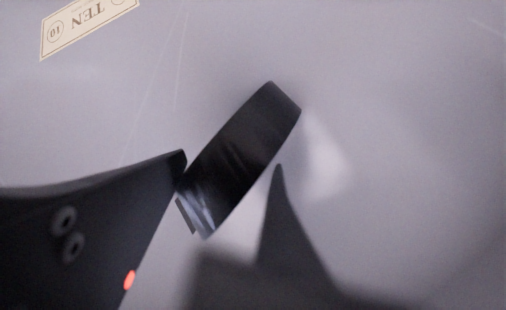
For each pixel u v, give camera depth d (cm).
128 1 25.4
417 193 12.5
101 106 20.9
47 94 23.4
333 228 12.9
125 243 8.0
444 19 15.5
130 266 8.1
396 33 16.1
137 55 22.0
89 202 6.8
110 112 20.3
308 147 14.8
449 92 13.8
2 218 5.0
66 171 19.2
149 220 9.2
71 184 7.0
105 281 7.2
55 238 5.9
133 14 24.5
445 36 15.1
